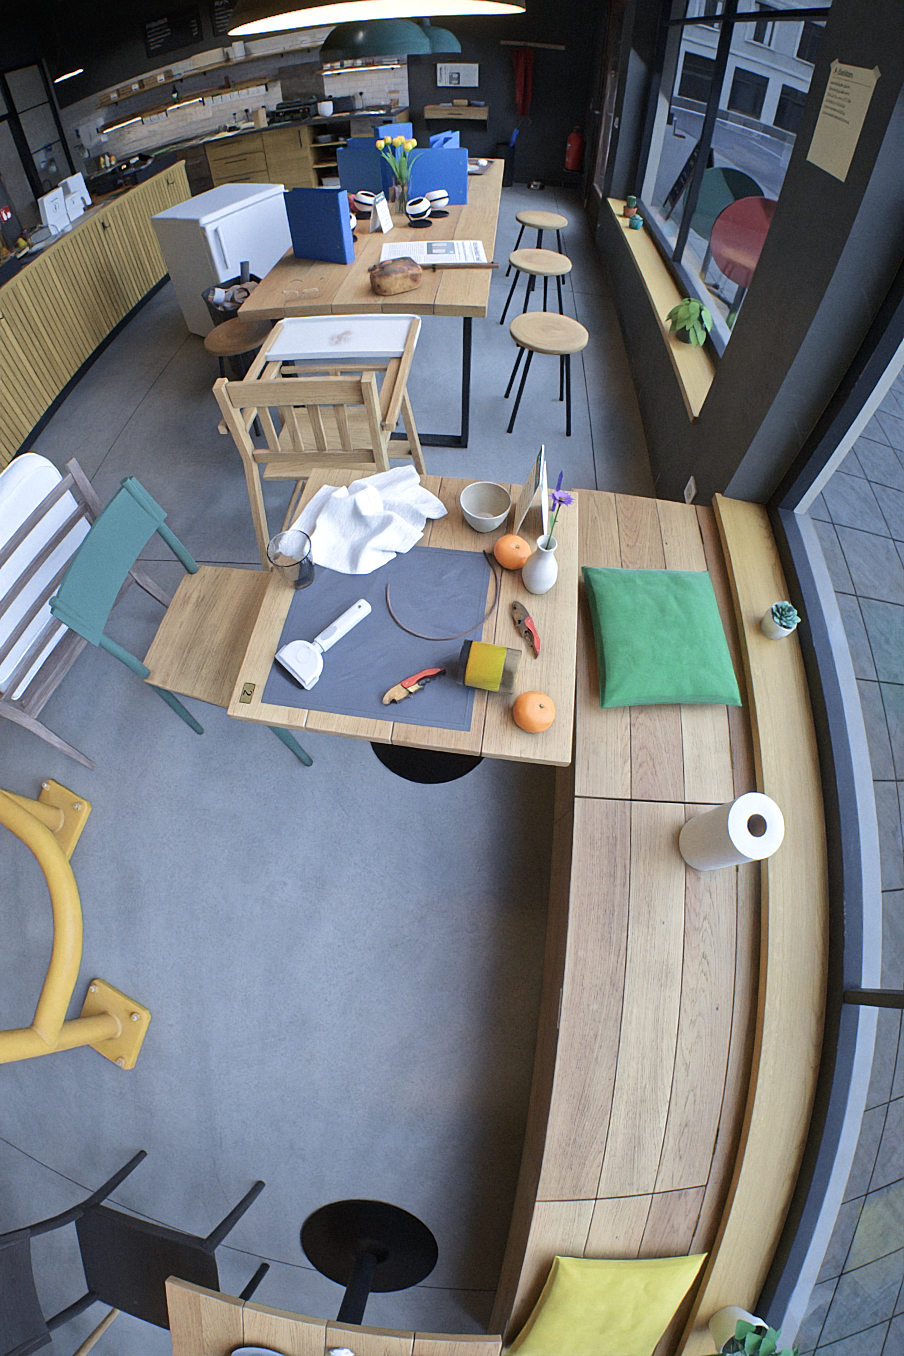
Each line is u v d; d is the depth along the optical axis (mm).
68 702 1699
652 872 1038
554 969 1156
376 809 1550
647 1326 474
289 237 2273
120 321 2831
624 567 1366
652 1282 549
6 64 1579
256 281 2139
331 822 1533
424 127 3577
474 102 3174
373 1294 863
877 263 662
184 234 1981
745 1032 875
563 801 1353
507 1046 1255
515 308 2744
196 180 3556
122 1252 590
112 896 1415
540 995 1315
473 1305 842
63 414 2479
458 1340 405
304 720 886
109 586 1075
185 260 2161
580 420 2273
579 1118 822
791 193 784
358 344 1380
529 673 919
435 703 896
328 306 1478
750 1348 327
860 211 574
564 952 988
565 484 2091
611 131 2422
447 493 1097
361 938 1390
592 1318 508
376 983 1335
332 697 902
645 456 2176
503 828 1522
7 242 2772
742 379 1241
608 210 2777
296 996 1314
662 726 1177
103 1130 1068
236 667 1240
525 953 1368
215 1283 587
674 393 1813
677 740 1162
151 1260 594
